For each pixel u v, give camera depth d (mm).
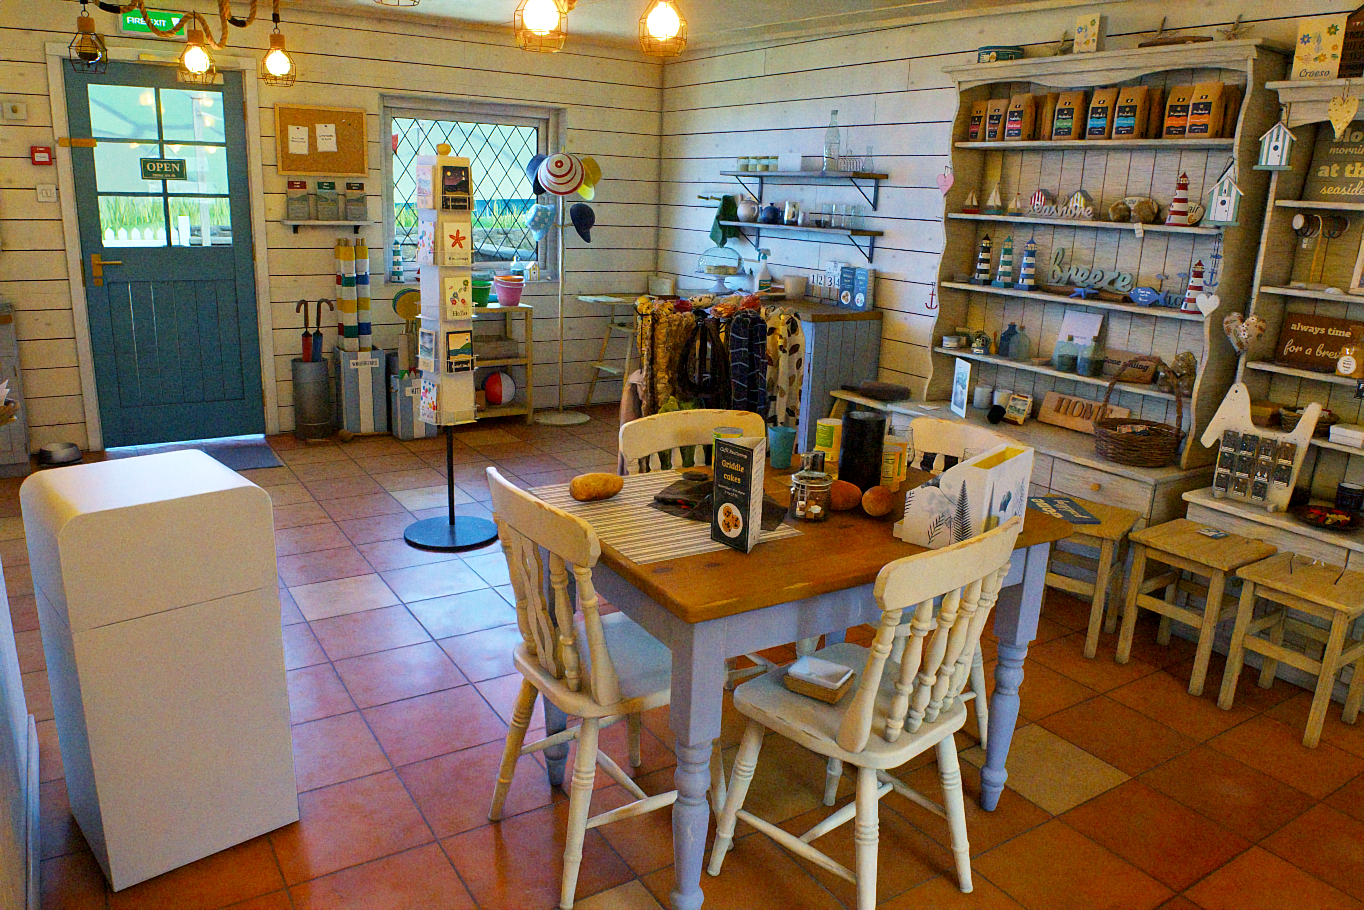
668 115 6438
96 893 1956
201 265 5217
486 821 2265
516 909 1987
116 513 1811
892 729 1820
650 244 6704
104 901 1936
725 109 5905
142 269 5065
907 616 2401
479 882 2061
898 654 2401
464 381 3934
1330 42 2907
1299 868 2191
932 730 1881
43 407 4967
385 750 2533
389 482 4825
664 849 2195
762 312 3320
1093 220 3738
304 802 2299
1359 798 2468
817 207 5310
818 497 2170
